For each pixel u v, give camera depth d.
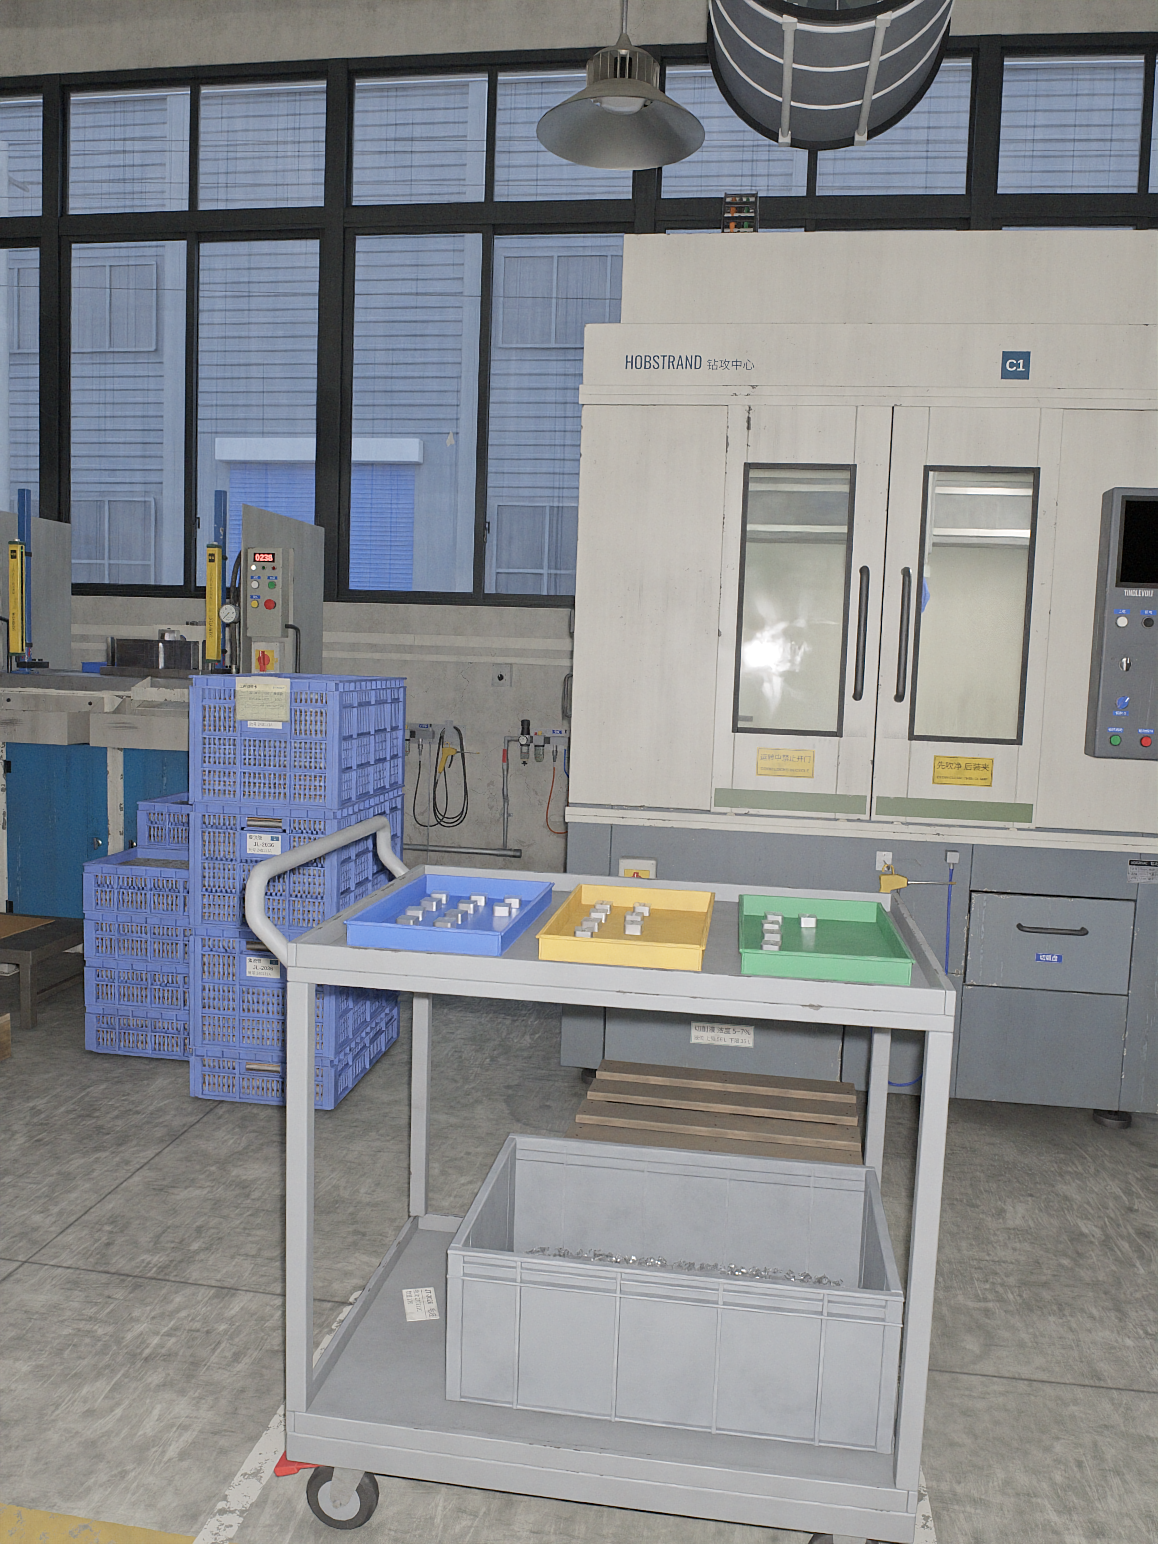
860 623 2.917
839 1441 1.511
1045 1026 3.037
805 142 3.099
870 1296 1.475
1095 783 2.964
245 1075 3.028
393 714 3.413
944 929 3.052
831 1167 1.857
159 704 3.856
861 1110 3.144
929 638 4.100
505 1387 1.573
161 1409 1.802
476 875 1.996
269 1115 2.970
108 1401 1.815
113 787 3.984
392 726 3.404
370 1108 3.042
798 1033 3.127
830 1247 1.869
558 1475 1.462
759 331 2.984
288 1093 1.468
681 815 3.073
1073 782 2.972
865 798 3.011
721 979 1.374
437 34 5.290
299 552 4.382
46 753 4.018
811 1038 3.123
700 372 3.015
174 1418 1.782
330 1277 2.211
